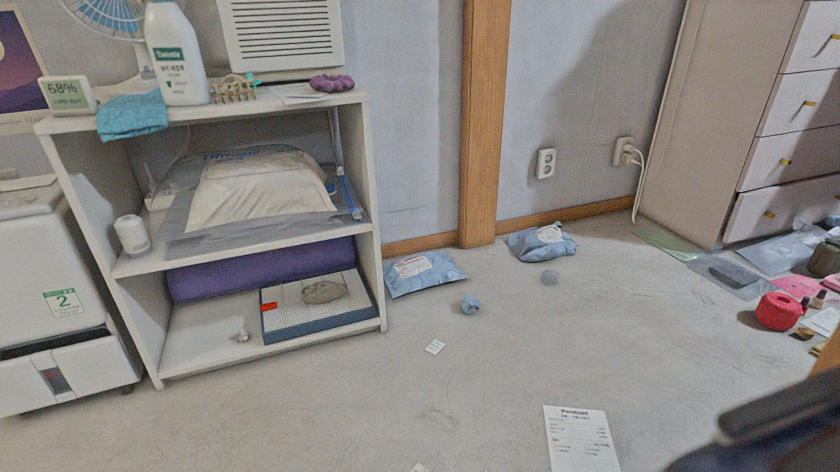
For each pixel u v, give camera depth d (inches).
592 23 60.34
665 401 43.03
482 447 39.22
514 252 67.20
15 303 36.67
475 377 46.22
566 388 44.69
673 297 57.04
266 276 55.54
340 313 49.94
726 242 63.35
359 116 40.83
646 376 45.80
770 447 16.16
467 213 65.34
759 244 67.83
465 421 41.60
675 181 69.59
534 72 60.85
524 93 61.85
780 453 15.95
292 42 40.42
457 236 69.27
